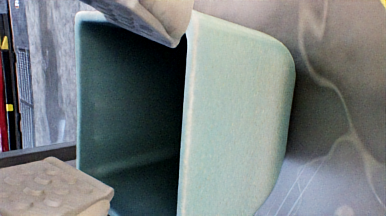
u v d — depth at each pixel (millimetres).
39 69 3583
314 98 157
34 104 3878
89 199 61
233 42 100
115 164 173
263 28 176
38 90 3699
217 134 104
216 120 102
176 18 57
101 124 164
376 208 142
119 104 168
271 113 129
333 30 148
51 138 3523
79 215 58
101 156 168
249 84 112
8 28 4207
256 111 119
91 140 163
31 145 4209
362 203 146
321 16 151
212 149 103
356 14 140
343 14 144
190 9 62
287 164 173
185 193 98
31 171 62
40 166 66
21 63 4203
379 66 135
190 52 89
